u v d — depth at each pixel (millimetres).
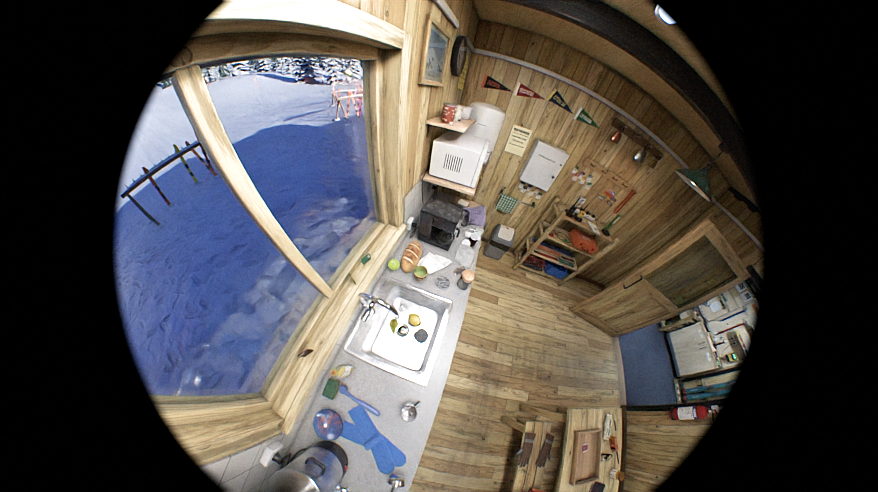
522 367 1570
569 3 267
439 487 754
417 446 524
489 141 1217
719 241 503
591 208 1668
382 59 412
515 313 1996
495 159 1719
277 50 153
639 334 1929
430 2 326
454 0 414
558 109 1124
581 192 1594
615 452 496
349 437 493
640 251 1711
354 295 780
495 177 1880
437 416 1191
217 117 131
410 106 634
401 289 1080
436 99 846
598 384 1423
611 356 1674
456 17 521
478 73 1128
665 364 1520
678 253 831
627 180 1248
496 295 2127
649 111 728
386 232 1074
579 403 1287
